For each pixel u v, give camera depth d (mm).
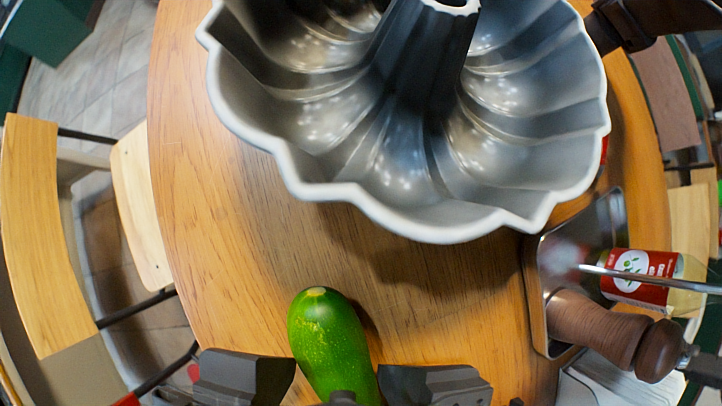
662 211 233
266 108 144
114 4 881
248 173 183
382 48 144
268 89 157
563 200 96
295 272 181
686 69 285
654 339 68
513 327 192
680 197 328
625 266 157
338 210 187
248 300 176
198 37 90
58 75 798
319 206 186
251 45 132
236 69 107
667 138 352
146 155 448
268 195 183
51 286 175
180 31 185
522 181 147
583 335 138
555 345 184
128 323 797
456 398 79
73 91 822
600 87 110
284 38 174
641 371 65
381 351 182
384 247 188
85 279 776
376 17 192
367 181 163
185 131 180
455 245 193
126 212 434
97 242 808
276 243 181
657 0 54
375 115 184
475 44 201
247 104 117
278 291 178
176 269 171
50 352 107
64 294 199
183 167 178
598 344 119
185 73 183
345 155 180
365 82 177
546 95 167
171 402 61
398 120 182
